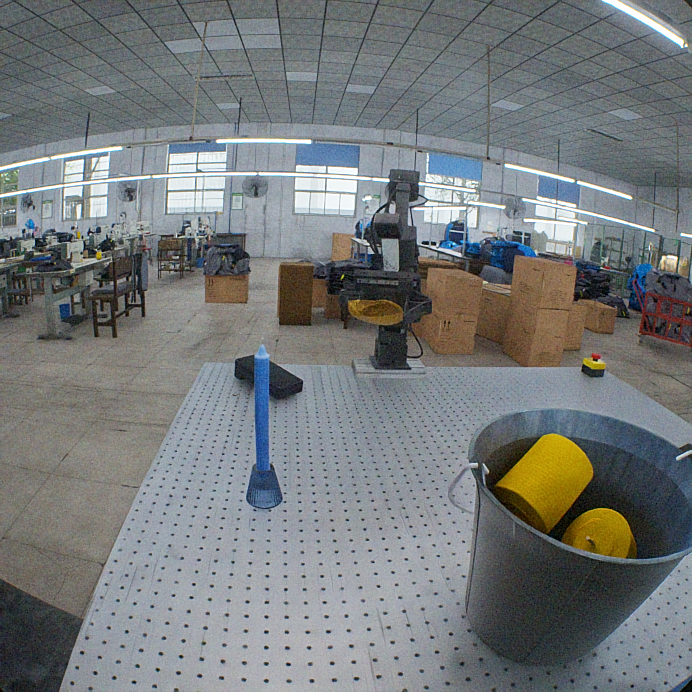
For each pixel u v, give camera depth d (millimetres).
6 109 5998
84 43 4145
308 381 1238
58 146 10466
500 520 353
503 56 4915
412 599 496
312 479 772
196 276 8338
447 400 1158
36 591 1076
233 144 11208
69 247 4057
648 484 450
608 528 402
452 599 493
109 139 10677
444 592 507
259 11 4108
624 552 371
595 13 2905
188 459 795
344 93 8023
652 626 372
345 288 4969
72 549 1352
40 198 10786
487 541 387
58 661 597
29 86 5173
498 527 362
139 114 9009
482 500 393
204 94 7896
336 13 4206
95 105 7494
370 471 809
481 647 407
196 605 455
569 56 4273
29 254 4832
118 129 10395
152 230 11702
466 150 11789
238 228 11960
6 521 1370
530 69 5164
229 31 4686
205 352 3880
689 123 4898
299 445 890
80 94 6467
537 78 5469
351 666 388
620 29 3023
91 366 3302
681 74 3380
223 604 465
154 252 11902
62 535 1411
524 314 4004
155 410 2671
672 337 4821
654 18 890
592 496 524
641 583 272
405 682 364
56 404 2549
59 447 2054
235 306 5810
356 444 915
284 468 801
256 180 11042
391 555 584
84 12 3233
